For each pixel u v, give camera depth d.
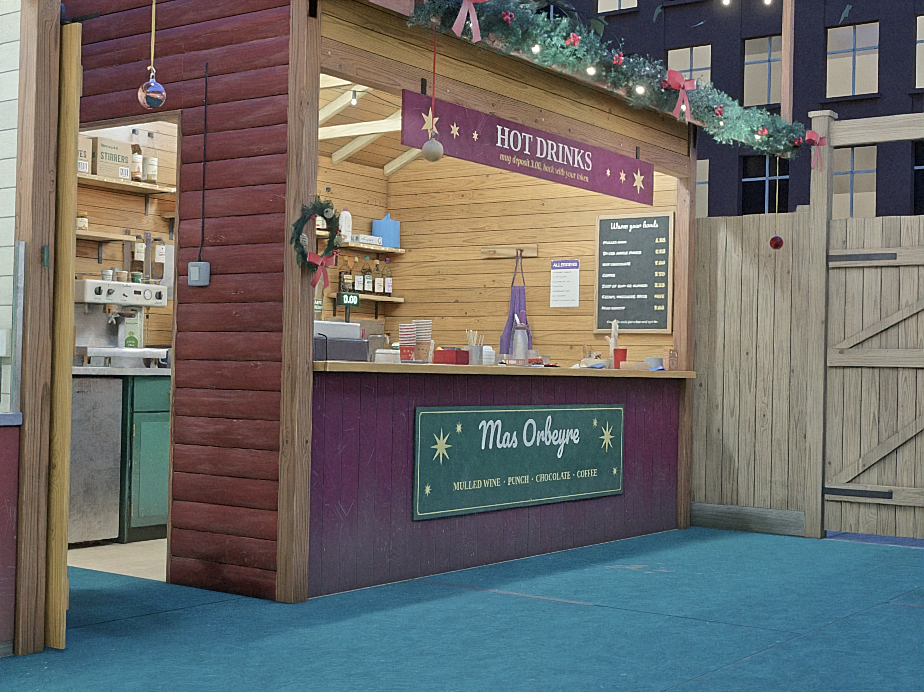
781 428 7.744
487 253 8.785
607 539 7.223
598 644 4.488
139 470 6.754
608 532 7.231
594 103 7.022
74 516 6.442
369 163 9.176
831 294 7.612
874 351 7.436
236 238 5.352
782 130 7.291
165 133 7.651
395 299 9.112
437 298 9.042
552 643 4.488
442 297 9.017
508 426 6.392
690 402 7.954
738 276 7.927
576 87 6.869
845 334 7.558
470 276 8.884
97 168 7.020
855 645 4.567
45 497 4.185
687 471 7.930
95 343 6.833
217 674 3.930
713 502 7.983
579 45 5.428
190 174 5.516
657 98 6.145
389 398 5.661
